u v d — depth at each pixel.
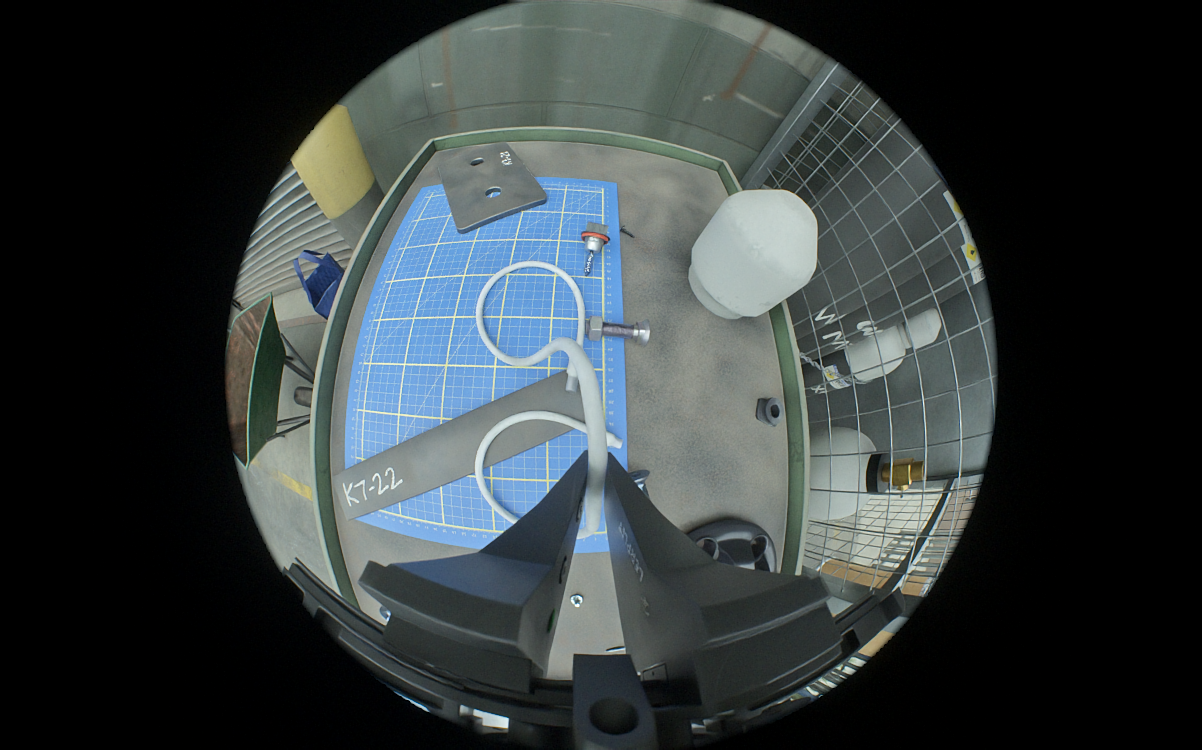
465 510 0.192
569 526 0.059
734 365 0.279
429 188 0.265
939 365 0.359
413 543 0.172
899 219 0.161
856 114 0.159
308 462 0.695
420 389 0.209
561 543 0.050
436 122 0.262
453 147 0.297
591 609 0.189
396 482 0.174
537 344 0.241
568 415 0.221
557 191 0.295
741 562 0.182
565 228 0.280
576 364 0.101
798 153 0.331
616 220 0.297
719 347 0.281
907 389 0.496
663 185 0.340
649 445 0.241
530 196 0.273
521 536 0.050
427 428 0.202
